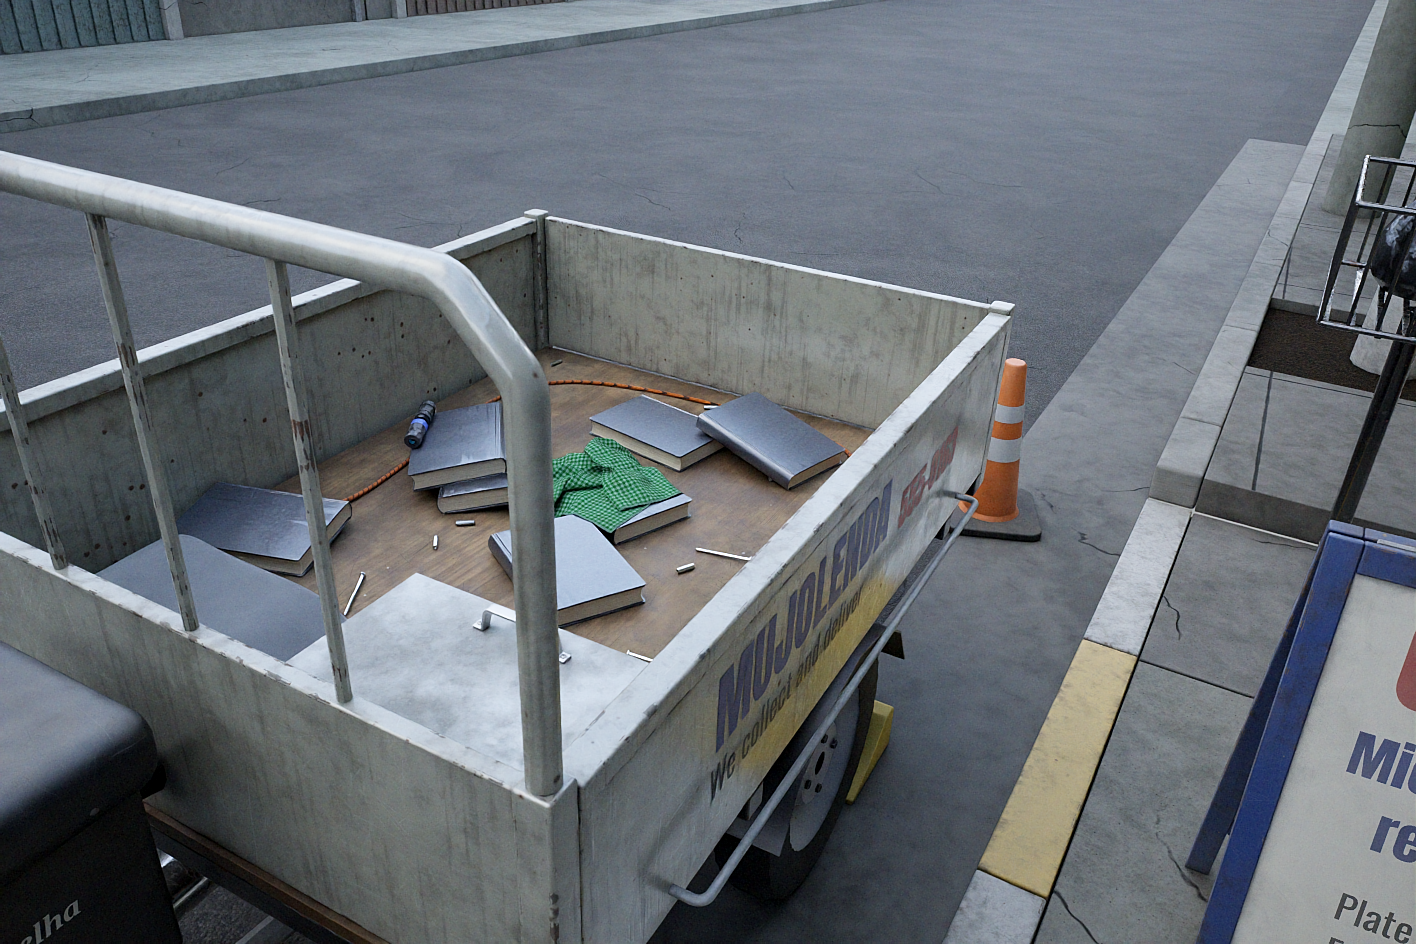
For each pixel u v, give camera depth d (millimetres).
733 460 2037
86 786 937
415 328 2117
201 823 1184
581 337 2444
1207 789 2109
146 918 1075
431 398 2215
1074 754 2173
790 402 2245
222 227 759
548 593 766
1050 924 1814
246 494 1756
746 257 2165
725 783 1210
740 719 1197
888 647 1940
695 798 1135
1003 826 1995
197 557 1534
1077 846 1967
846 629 1499
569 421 2155
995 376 1959
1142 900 1866
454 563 1693
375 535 1754
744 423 2035
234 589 1493
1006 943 1771
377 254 701
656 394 2287
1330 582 1346
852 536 1401
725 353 2273
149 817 1226
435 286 683
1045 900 1853
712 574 1696
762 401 2113
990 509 2935
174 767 1160
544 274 2417
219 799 1139
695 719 1074
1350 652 1356
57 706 980
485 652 1172
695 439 2031
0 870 883
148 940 1085
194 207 773
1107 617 2596
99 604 1089
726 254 2178
